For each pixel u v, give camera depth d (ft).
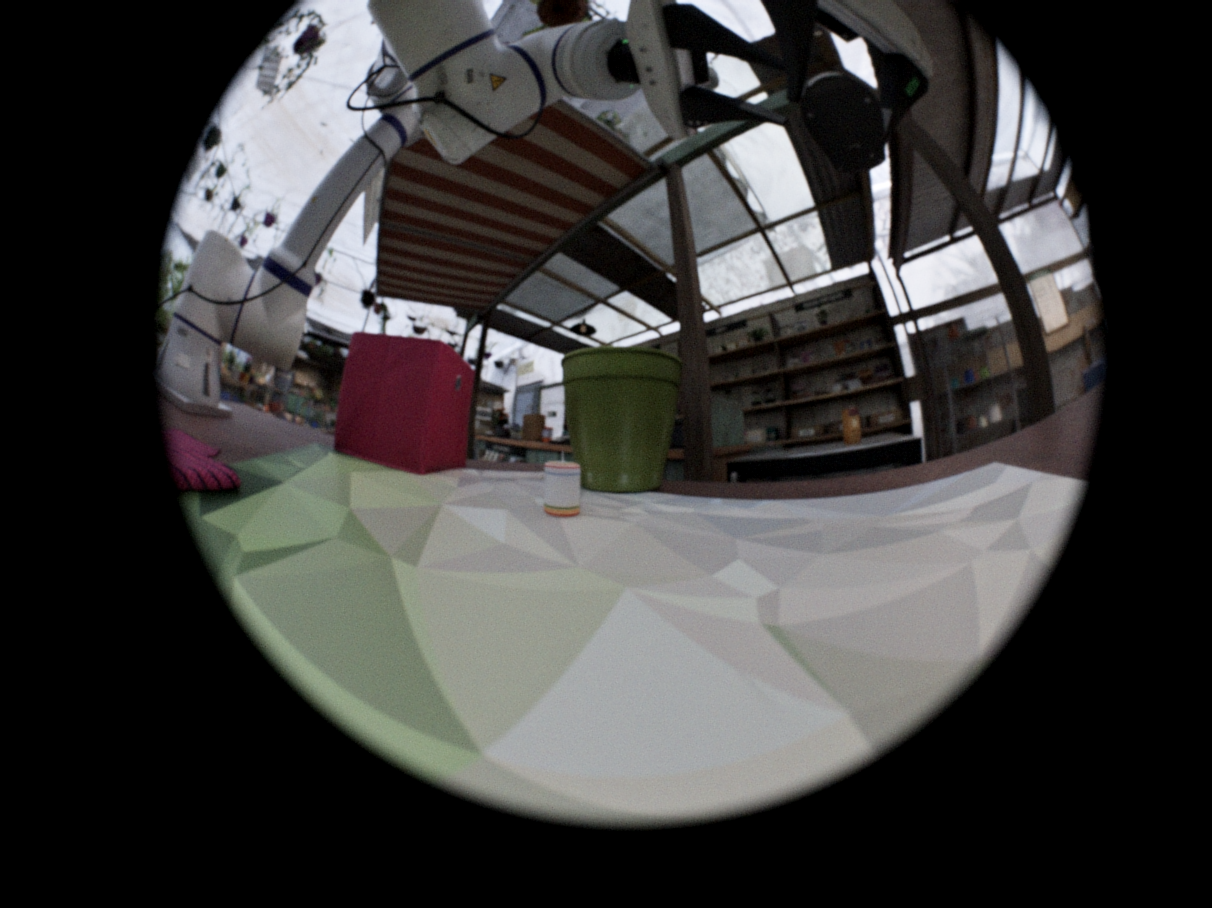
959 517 0.265
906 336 5.625
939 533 0.270
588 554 0.641
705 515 1.046
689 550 0.666
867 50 1.378
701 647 0.239
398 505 0.685
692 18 0.306
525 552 0.600
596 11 2.833
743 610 0.323
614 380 1.727
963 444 3.557
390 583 0.253
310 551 0.178
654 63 0.487
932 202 3.668
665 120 0.691
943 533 0.258
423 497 0.887
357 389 1.323
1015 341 2.358
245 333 0.475
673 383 1.917
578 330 9.793
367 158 1.067
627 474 1.651
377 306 10.198
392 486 0.888
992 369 3.058
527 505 1.143
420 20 0.208
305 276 0.902
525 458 5.386
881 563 0.305
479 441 7.647
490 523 0.790
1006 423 2.367
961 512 0.277
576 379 1.823
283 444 0.640
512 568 0.488
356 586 0.187
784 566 0.461
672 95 0.580
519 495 1.340
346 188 1.015
